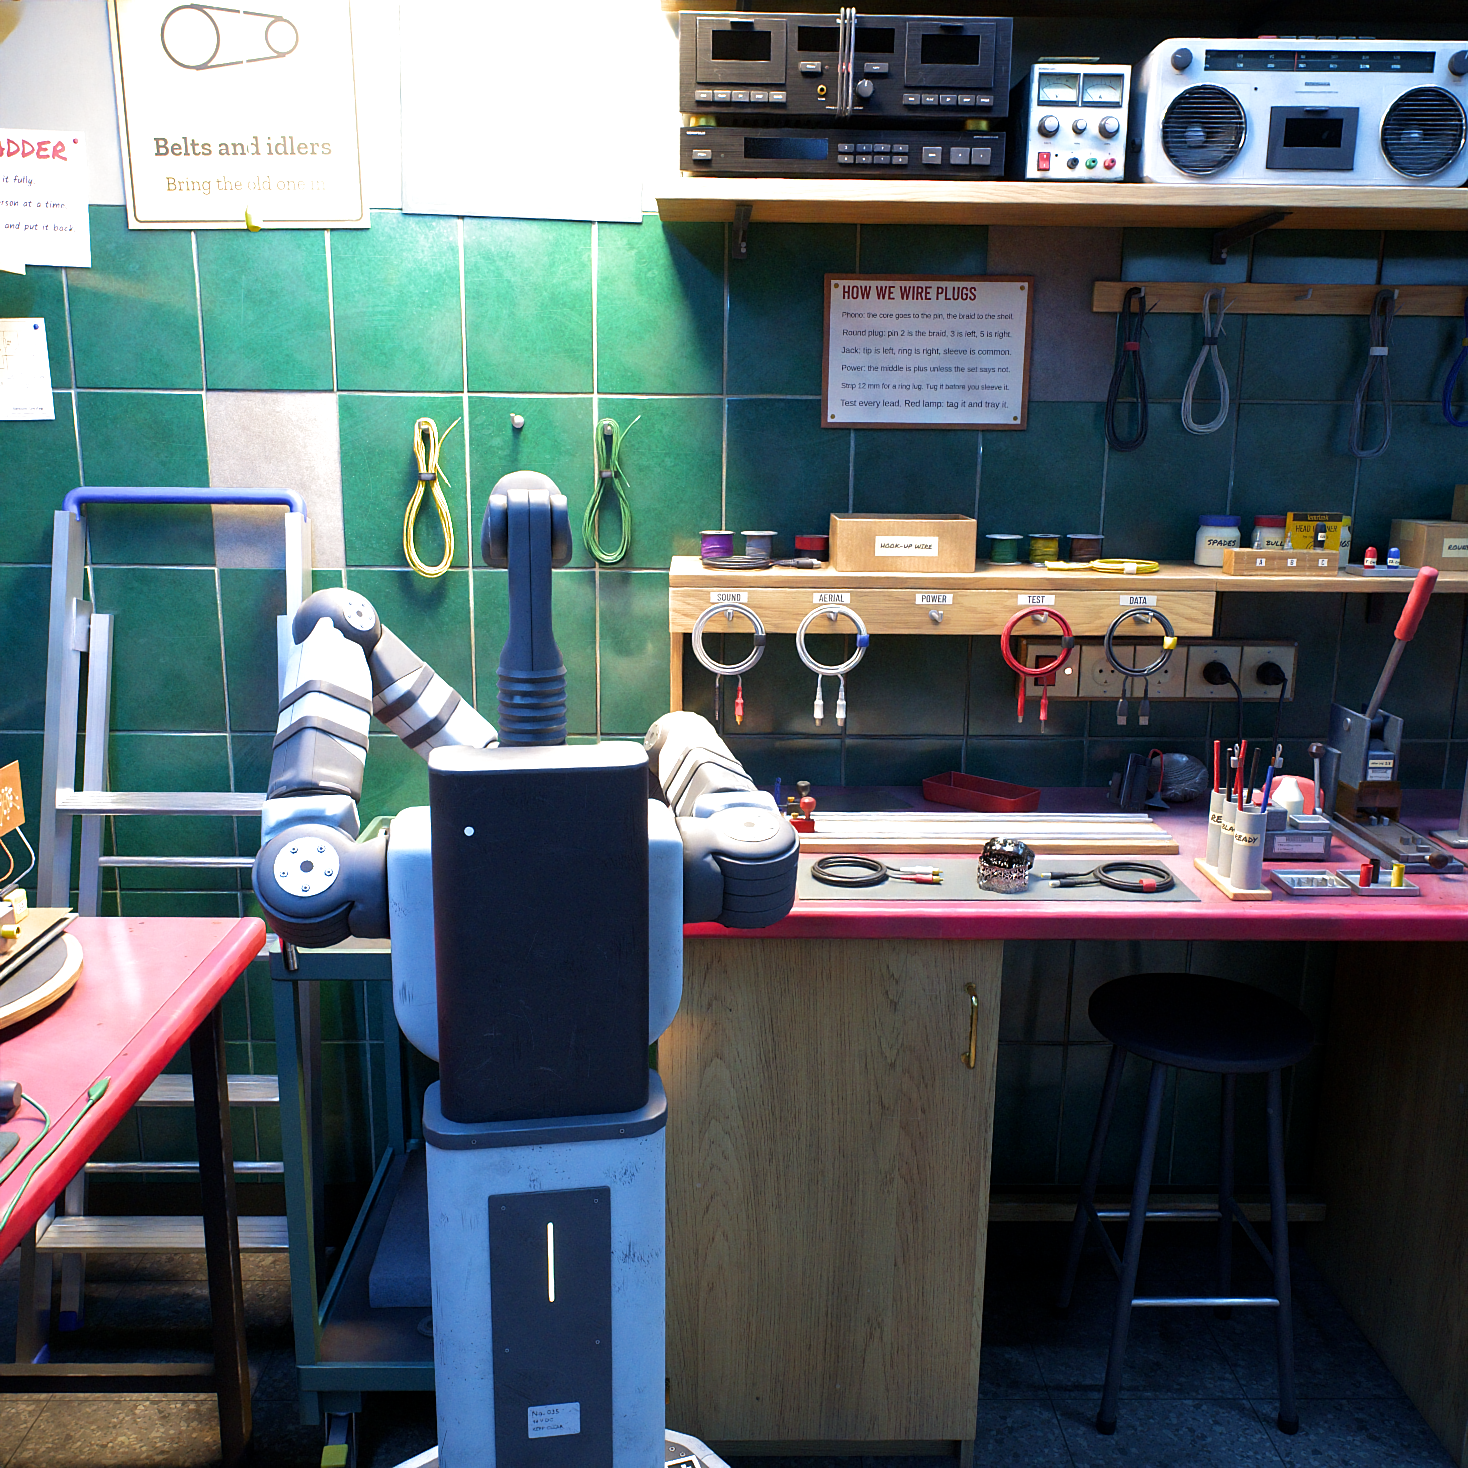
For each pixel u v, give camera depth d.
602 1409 1.279
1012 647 2.288
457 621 2.266
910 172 1.871
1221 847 1.850
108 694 2.240
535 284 2.153
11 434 2.191
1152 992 2.139
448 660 2.279
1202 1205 2.424
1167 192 1.862
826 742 2.318
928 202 1.862
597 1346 1.264
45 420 2.187
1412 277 2.170
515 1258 1.231
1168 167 1.880
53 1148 1.259
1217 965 2.414
